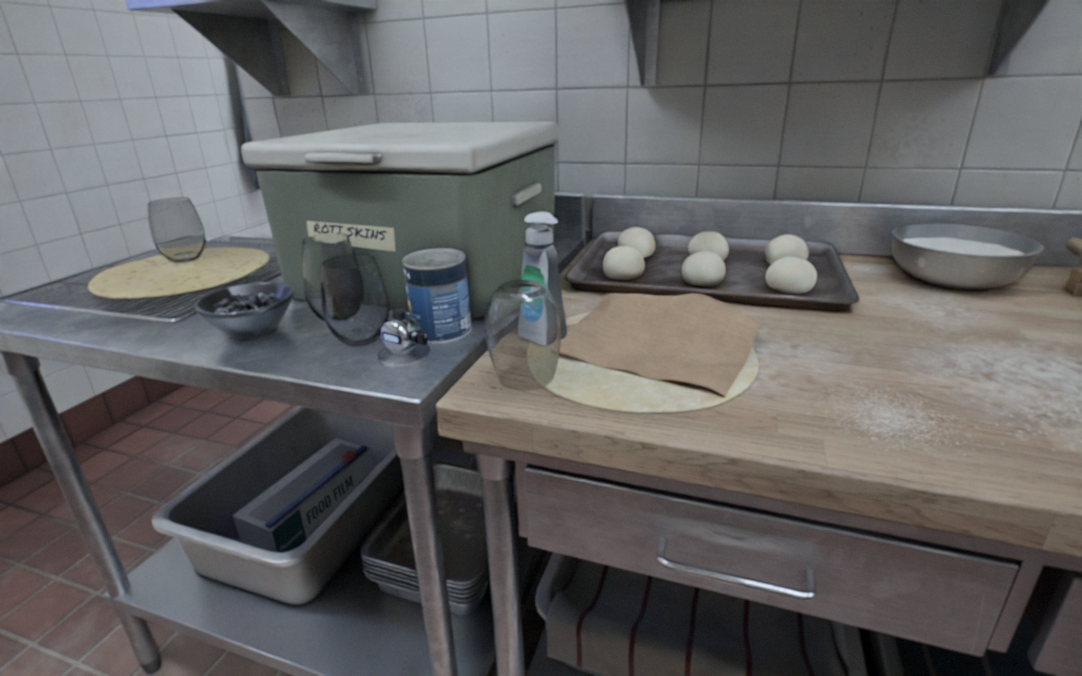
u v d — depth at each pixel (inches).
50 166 78.90
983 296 35.41
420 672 40.91
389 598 46.87
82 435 86.64
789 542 23.06
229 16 50.00
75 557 65.29
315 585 46.32
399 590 45.98
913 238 40.70
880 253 43.35
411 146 31.24
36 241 78.26
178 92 95.42
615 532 25.94
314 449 63.84
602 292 38.29
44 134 77.83
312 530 52.00
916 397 24.96
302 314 36.41
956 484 19.74
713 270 37.42
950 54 38.19
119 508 72.73
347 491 55.61
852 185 43.07
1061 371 26.58
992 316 32.60
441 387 27.98
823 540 22.50
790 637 38.51
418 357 29.66
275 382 28.82
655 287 36.33
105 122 85.06
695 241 43.00
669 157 46.73
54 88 78.38
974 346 29.24
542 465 26.03
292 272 37.79
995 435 22.24
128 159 88.81
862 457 21.27
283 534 48.88
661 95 45.14
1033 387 25.40
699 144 45.58
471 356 30.95
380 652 42.45
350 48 51.87
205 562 47.65
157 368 31.67
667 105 45.27
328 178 33.84
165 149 94.32
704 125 44.93
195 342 32.94
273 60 55.09
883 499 20.30
